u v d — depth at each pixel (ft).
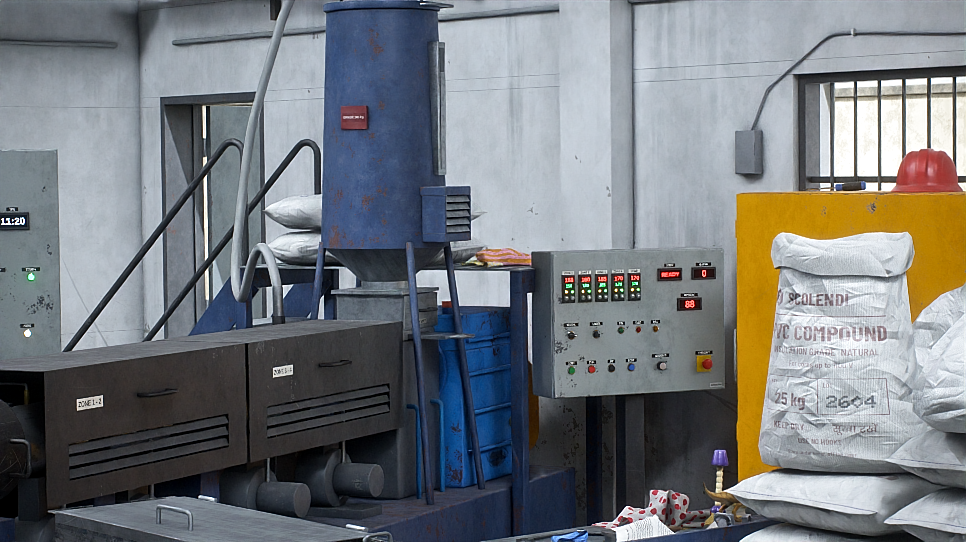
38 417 20.291
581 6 29.648
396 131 25.795
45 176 24.107
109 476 20.695
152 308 39.004
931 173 23.991
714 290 27.554
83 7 38.341
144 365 21.175
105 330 38.780
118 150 38.838
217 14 37.088
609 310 26.987
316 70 34.992
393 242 25.796
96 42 38.463
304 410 24.538
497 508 26.711
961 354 15.436
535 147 31.068
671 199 29.049
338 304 26.370
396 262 26.026
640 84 29.414
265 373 23.099
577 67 29.752
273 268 25.995
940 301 17.521
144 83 38.934
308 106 35.193
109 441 20.719
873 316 16.616
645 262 27.158
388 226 25.784
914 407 15.734
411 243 25.824
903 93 26.230
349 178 25.880
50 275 24.165
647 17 29.267
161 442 21.475
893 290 16.705
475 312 27.287
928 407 15.459
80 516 15.351
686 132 28.794
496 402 27.647
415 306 25.767
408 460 26.180
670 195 29.060
